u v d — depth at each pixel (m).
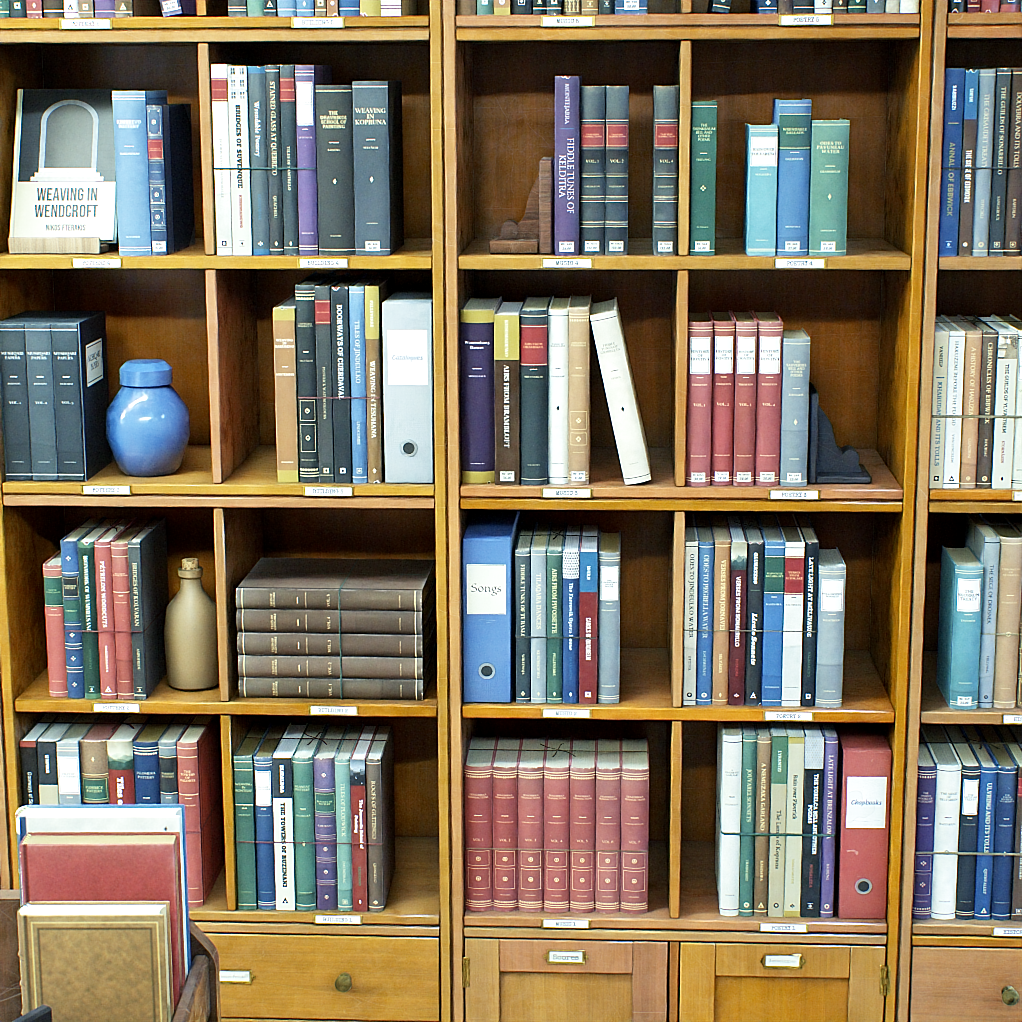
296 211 3.059
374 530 3.494
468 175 3.256
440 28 2.980
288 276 3.413
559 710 3.181
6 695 3.223
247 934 3.287
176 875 1.857
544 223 3.058
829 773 3.198
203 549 3.517
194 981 1.860
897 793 3.177
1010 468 3.076
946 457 3.078
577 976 3.277
